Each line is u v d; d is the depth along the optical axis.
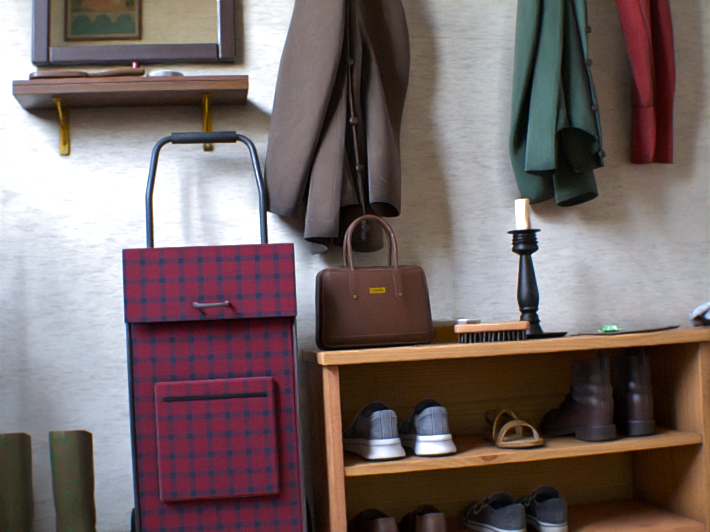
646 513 1.854
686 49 2.161
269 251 1.614
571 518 1.865
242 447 1.585
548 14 1.925
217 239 1.930
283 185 1.837
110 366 1.871
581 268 2.067
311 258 1.961
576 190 1.974
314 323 1.952
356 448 1.747
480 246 2.029
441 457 1.656
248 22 1.977
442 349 1.631
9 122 1.872
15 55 1.884
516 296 2.034
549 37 1.913
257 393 1.595
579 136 1.967
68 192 1.883
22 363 1.840
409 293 1.751
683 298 2.106
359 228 1.845
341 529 1.590
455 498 1.963
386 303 1.731
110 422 1.862
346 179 1.816
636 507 1.922
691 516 1.771
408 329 1.740
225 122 1.952
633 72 2.014
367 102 1.862
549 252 2.056
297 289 1.951
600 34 2.122
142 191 1.910
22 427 1.829
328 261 1.967
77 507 1.531
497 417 1.797
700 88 2.159
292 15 1.884
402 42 1.940
